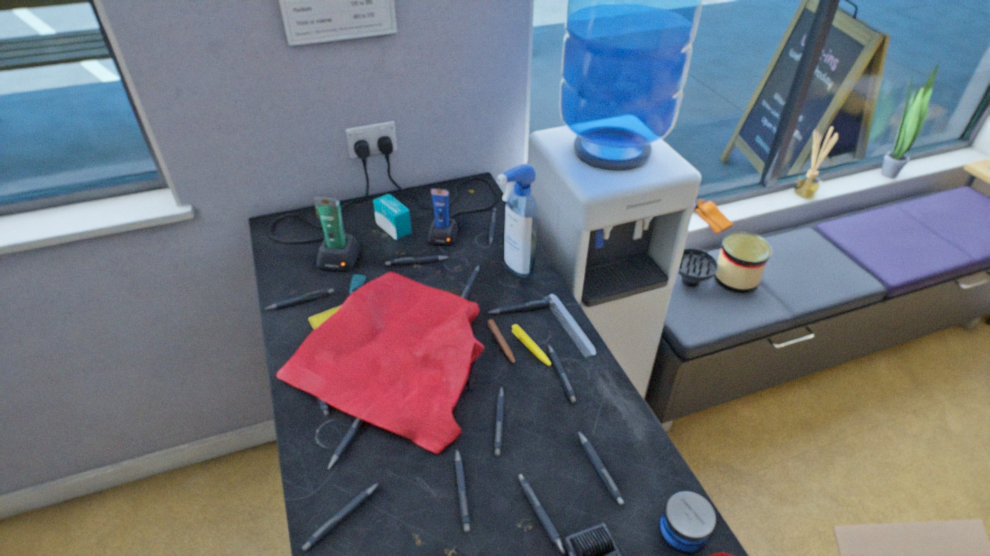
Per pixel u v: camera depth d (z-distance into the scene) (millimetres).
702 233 2167
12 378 1559
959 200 2283
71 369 1603
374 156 1531
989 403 2168
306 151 1460
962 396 2190
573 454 1026
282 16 1258
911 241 2098
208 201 1452
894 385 2224
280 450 1026
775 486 1922
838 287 1919
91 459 1818
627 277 1619
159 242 1472
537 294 1315
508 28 1448
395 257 1401
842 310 1896
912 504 1882
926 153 2497
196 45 1239
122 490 1890
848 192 2321
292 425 1063
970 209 2240
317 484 981
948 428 2089
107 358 1621
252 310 1690
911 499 1894
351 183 1555
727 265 1860
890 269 1990
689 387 1885
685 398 1920
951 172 2482
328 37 1303
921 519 1846
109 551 1751
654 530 930
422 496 968
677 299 1873
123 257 1463
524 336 1209
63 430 1716
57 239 1356
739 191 2264
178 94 1284
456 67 1463
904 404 2161
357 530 926
